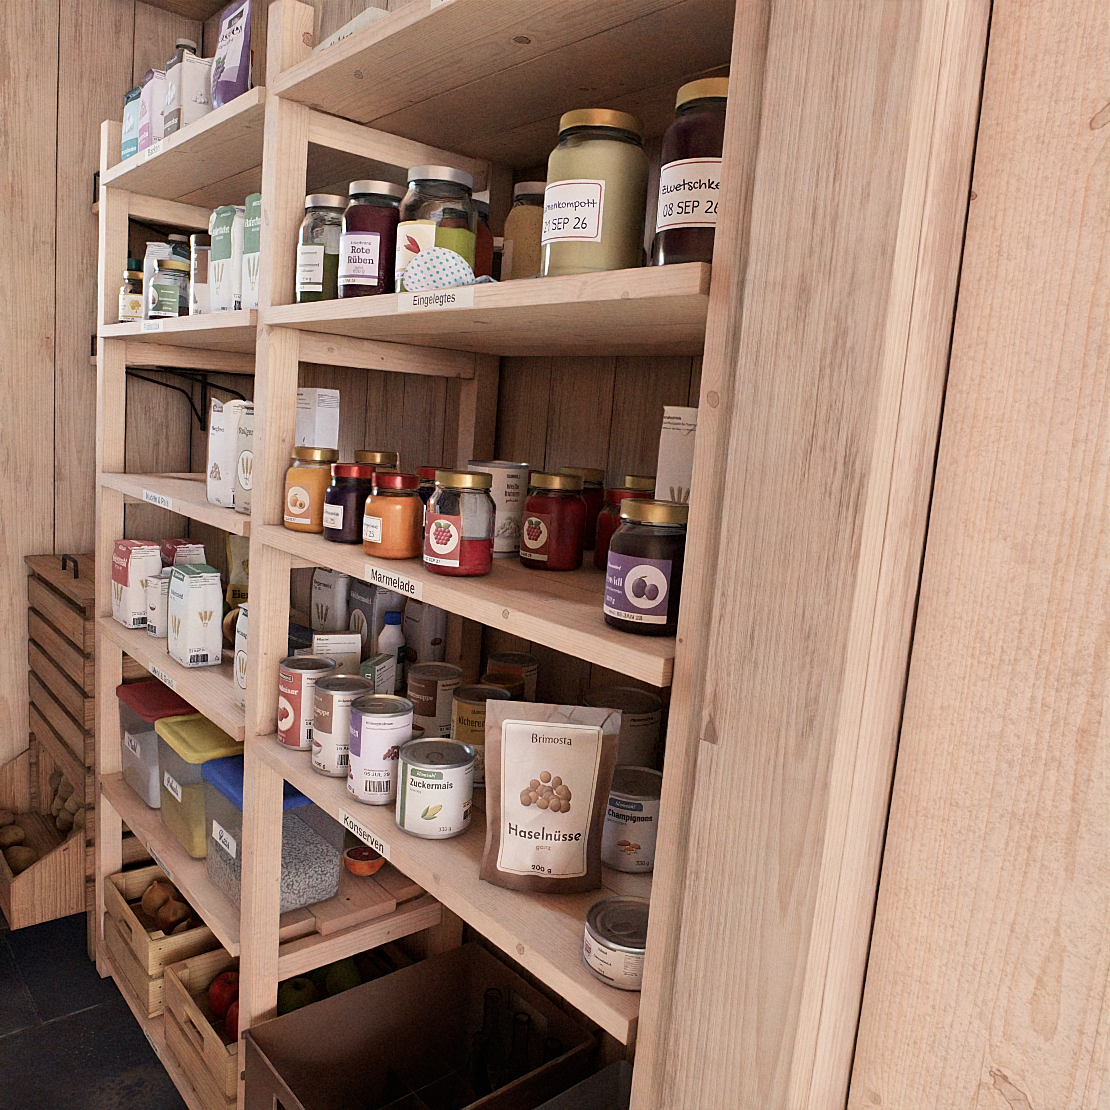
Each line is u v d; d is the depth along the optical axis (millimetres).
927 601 541
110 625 1729
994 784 514
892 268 476
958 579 526
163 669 1482
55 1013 1771
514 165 1339
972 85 501
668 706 1180
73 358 2224
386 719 1026
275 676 1230
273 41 1118
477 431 1392
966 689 524
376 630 1555
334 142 1175
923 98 469
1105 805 470
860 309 491
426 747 1012
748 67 590
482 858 884
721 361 615
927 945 547
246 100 1162
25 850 2002
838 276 500
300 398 1603
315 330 1175
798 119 515
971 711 523
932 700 540
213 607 1506
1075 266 472
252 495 1207
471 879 888
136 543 1719
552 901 858
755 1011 560
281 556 1209
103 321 1705
